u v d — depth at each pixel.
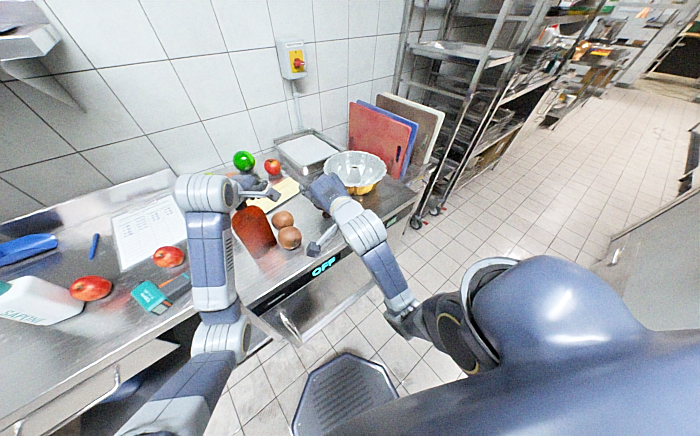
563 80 1.996
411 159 1.254
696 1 3.808
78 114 0.610
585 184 2.351
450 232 1.862
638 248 1.243
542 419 0.086
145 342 0.519
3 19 0.452
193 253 0.322
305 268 0.610
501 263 0.224
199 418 0.243
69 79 0.562
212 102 0.801
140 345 0.515
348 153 0.881
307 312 0.868
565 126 3.402
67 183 0.682
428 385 1.132
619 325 0.131
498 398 0.099
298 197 0.814
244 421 1.029
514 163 2.632
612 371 0.101
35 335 0.497
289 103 0.993
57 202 0.694
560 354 0.131
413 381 1.143
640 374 0.097
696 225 1.001
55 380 0.439
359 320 1.357
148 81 0.660
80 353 0.473
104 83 0.606
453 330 0.222
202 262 0.327
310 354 1.227
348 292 1.078
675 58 5.291
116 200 0.771
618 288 1.116
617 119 3.634
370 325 1.337
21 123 0.555
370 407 0.885
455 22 1.346
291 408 1.064
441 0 1.174
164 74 0.673
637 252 1.222
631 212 2.050
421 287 1.512
